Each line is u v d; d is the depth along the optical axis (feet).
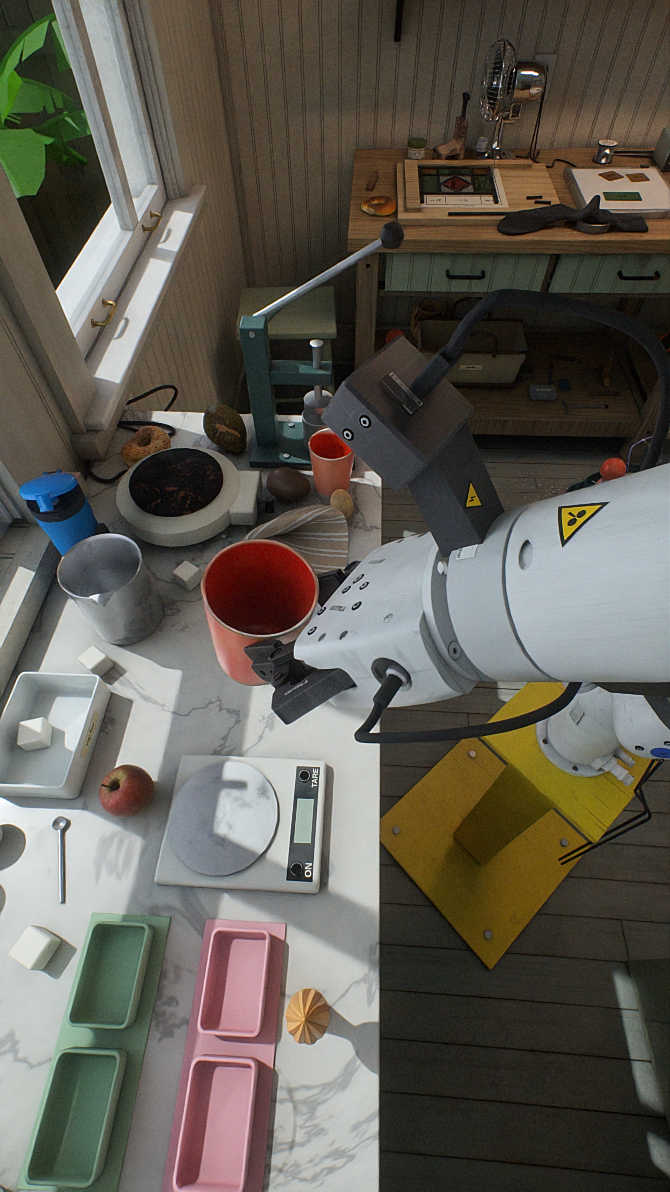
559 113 6.494
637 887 4.741
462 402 0.708
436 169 6.191
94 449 3.398
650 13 5.848
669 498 0.547
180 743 2.447
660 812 5.084
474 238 5.435
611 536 0.579
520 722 0.686
